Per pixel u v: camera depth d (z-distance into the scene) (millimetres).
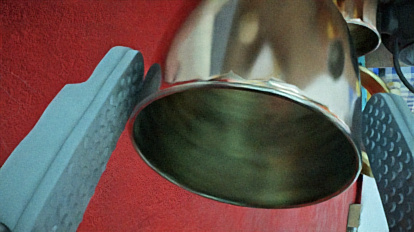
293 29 78
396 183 72
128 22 232
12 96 156
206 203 327
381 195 80
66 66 187
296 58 73
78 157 63
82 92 74
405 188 68
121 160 228
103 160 79
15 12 155
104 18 212
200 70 74
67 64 188
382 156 83
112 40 219
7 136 154
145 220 248
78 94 73
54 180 54
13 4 153
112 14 218
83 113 69
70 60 190
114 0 219
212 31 81
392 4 297
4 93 152
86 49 200
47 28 174
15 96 158
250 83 69
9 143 155
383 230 1577
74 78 193
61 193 56
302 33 78
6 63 153
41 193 51
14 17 155
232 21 81
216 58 75
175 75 78
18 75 159
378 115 91
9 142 155
